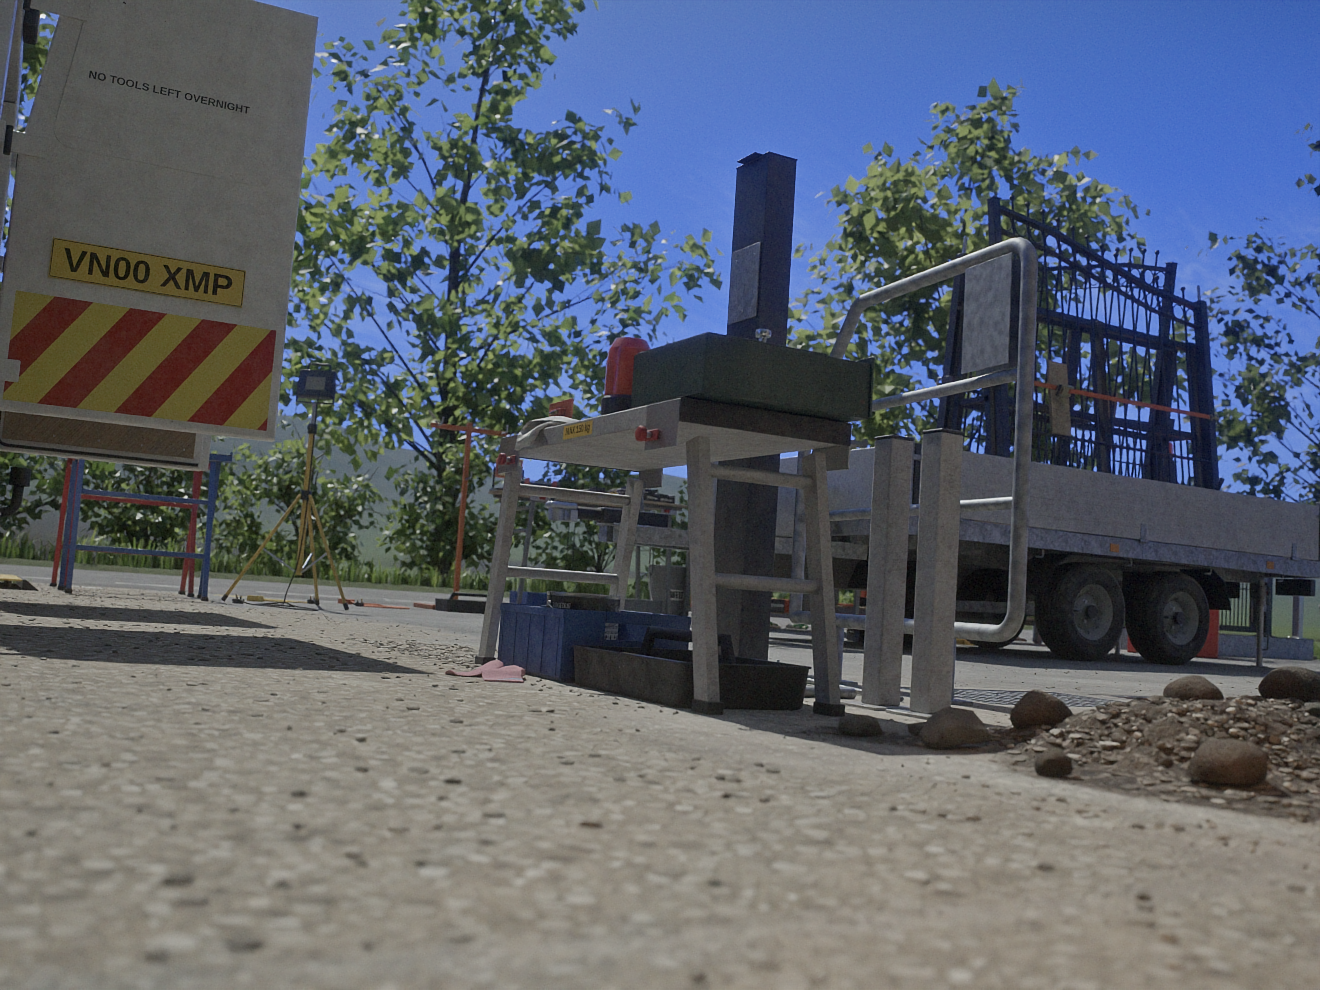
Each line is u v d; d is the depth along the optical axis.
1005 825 1.039
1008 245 2.384
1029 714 1.682
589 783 1.123
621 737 1.502
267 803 0.915
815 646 2.046
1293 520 6.487
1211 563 6.143
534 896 0.695
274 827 0.831
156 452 4.816
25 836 0.745
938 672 2.090
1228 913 0.757
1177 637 6.159
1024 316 2.321
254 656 2.445
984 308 2.431
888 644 2.211
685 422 1.985
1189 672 5.184
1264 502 6.373
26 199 3.281
